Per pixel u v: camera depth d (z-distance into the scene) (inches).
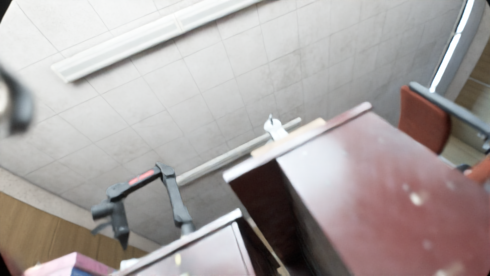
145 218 151.28
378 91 161.05
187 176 135.05
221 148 134.80
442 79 187.99
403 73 158.64
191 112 109.14
